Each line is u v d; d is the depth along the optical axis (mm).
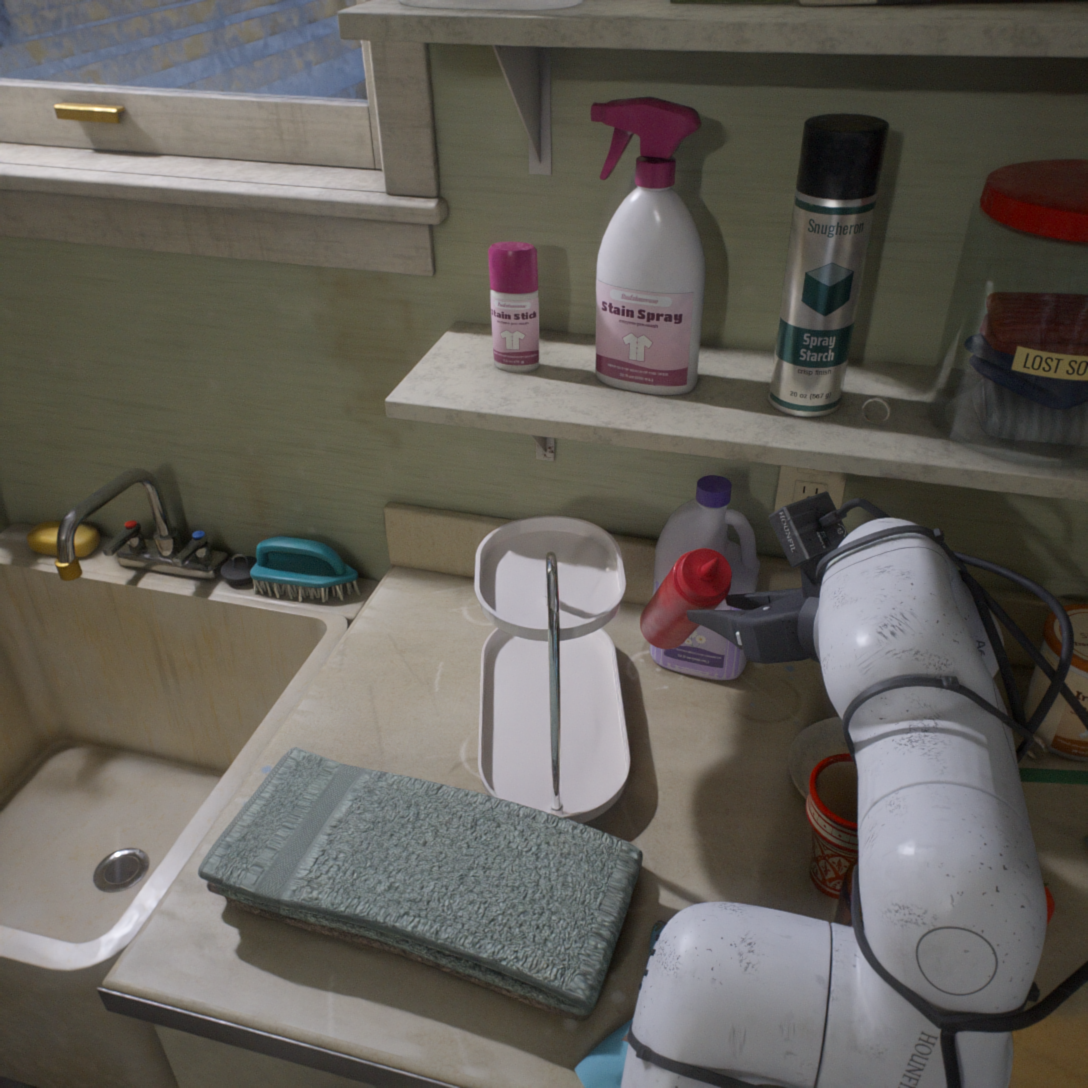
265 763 1022
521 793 964
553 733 877
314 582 1281
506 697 1073
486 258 1047
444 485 1228
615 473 1151
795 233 824
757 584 1062
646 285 881
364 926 806
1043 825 945
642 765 1012
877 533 610
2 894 1334
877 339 983
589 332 1061
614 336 922
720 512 1010
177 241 1124
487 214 1020
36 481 1420
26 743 1505
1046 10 687
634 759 1018
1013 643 1110
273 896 823
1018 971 431
